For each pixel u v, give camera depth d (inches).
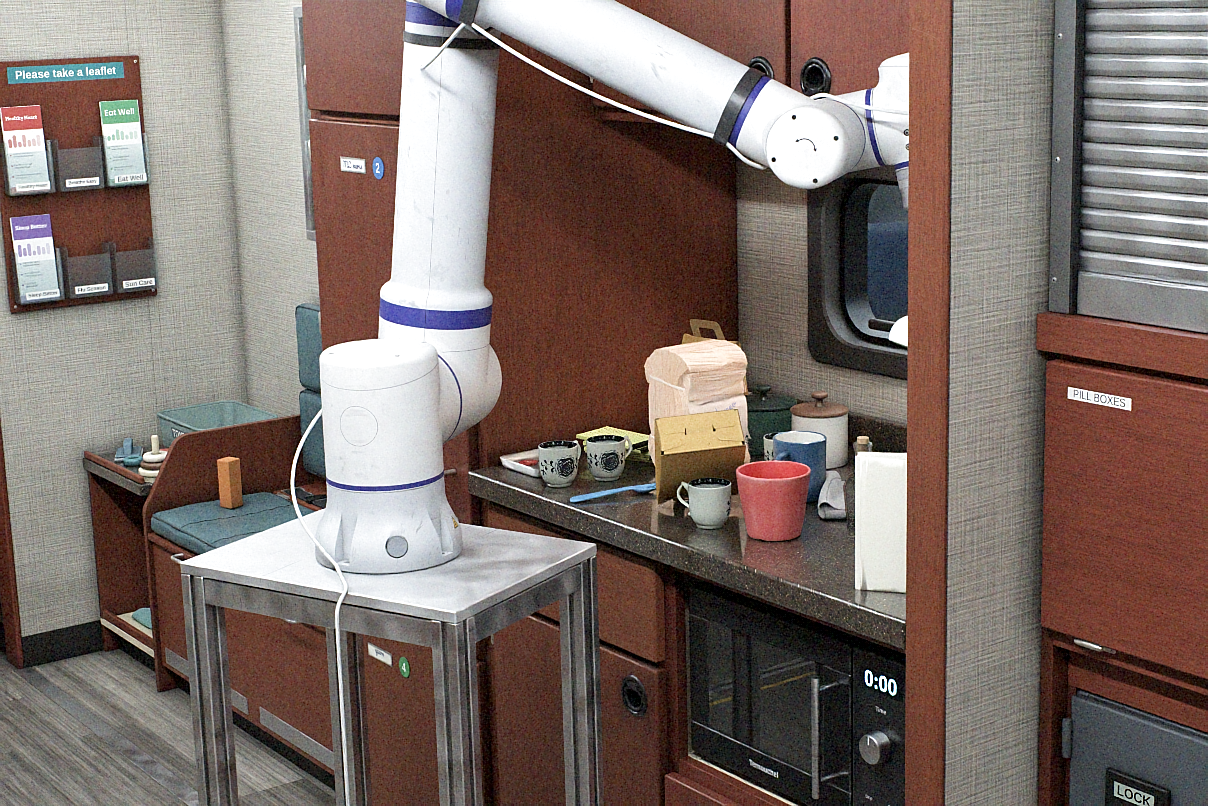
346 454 98.58
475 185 102.68
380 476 98.36
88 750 173.42
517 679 125.11
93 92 189.74
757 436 126.09
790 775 105.65
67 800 162.70
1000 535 92.44
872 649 99.21
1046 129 89.92
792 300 131.73
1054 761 96.15
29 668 195.05
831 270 128.71
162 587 184.00
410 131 101.94
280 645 164.06
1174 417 85.65
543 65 123.47
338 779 114.56
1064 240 90.18
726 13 112.94
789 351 132.76
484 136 102.41
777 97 91.03
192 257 199.27
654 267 131.40
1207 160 83.70
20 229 187.26
